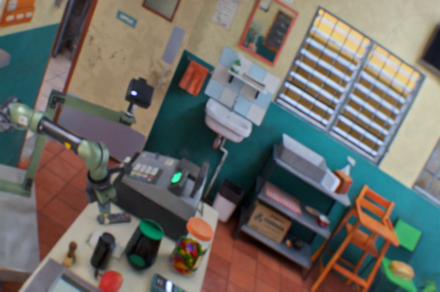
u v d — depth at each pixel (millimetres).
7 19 2312
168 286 1600
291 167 3873
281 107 4153
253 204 3978
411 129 3934
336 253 3861
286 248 4114
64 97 1539
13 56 2623
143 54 3940
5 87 2696
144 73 3983
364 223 3650
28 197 1661
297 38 3968
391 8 3718
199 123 4360
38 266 1418
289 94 5542
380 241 4261
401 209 4136
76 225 1690
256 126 4249
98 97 4121
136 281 1591
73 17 6150
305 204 4281
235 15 4035
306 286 3996
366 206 4078
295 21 3935
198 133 4388
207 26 4114
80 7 6093
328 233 3963
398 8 3704
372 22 3787
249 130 3991
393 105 5289
